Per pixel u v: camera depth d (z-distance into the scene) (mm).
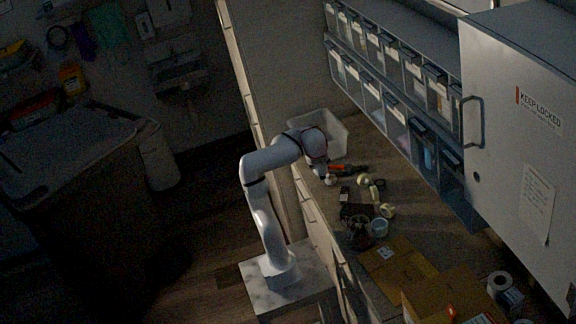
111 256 2672
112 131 2590
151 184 3925
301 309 2749
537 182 882
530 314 1364
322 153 1703
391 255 1701
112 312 2863
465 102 1076
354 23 1876
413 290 1376
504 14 951
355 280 1802
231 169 4021
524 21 907
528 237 973
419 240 1736
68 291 3229
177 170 3986
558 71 729
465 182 1210
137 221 2747
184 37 3703
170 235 3511
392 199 1943
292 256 1952
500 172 1019
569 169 764
